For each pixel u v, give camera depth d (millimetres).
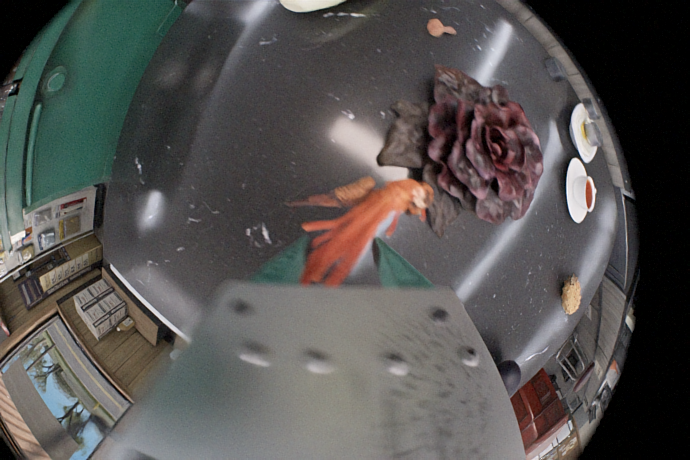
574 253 201
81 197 1334
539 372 517
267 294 73
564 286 225
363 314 59
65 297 1440
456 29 143
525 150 135
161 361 1836
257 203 371
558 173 174
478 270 312
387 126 273
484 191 187
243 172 355
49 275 1193
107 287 1692
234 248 416
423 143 244
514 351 339
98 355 1375
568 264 218
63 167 323
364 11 184
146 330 1821
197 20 232
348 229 170
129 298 1724
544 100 120
